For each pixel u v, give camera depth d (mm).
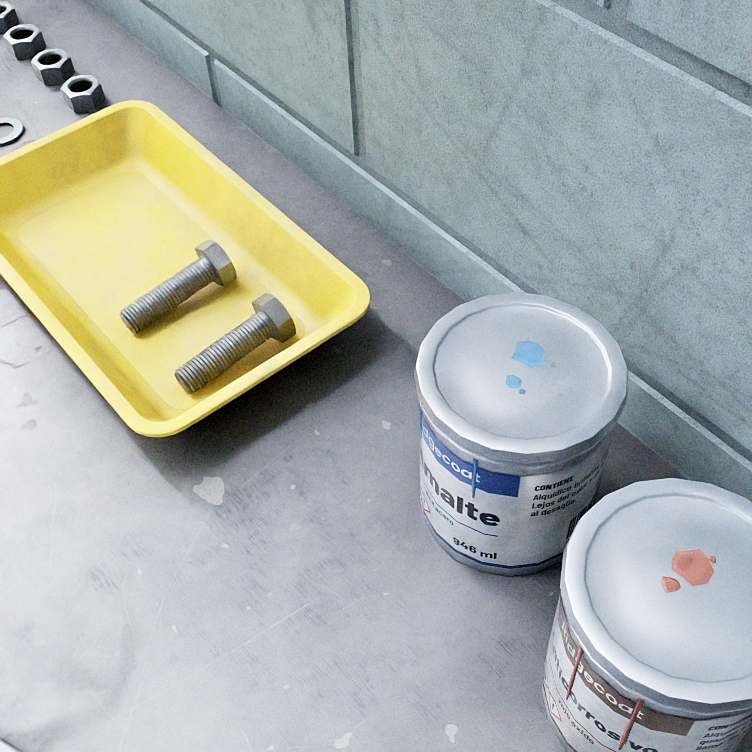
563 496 501
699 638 401
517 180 575
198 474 611
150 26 882
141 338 679
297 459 615
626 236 526
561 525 525
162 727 512
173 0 816
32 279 693
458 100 580
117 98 864
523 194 578
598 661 401
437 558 568
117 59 902
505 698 514
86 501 601
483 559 547
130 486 607
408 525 582
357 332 680
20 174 758
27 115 853
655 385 579
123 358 667
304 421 633
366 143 690
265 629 544
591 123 502
